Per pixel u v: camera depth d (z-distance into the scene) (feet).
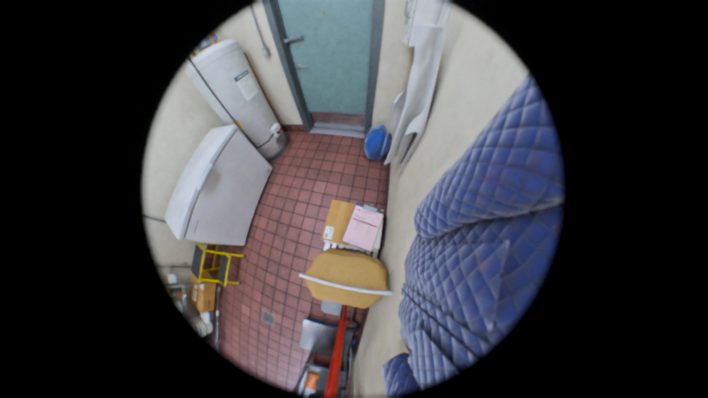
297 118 5.314
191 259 2.338
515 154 0.193
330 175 5.017
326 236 2.906
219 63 1.367
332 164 5.223
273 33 1.752
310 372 1.482
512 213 0.240
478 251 0.324
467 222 0.462
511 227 0.252
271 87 3.697
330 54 2.775
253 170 3.944
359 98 4.304
